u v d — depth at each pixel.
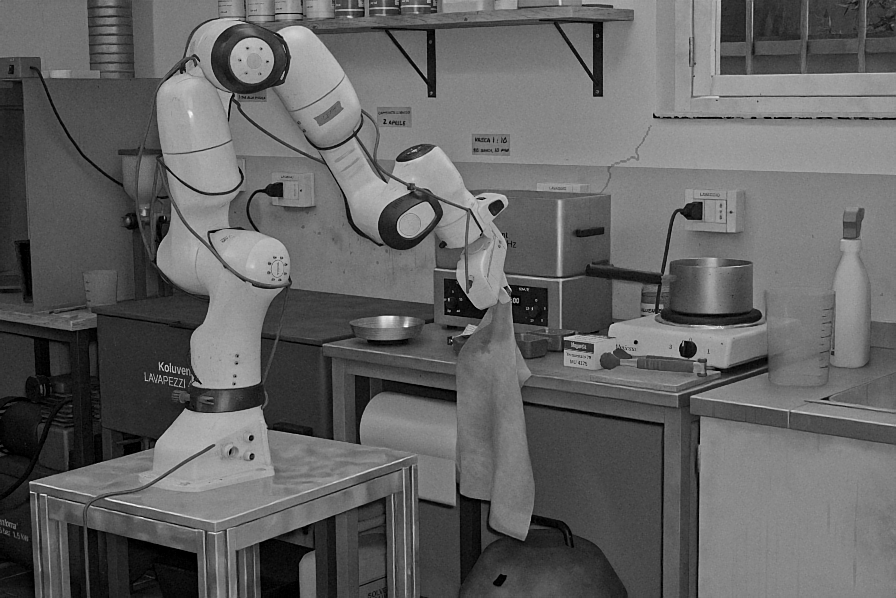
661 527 3.163
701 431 2.393
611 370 2.536
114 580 3.500
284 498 2.247
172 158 2.295
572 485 3.304
